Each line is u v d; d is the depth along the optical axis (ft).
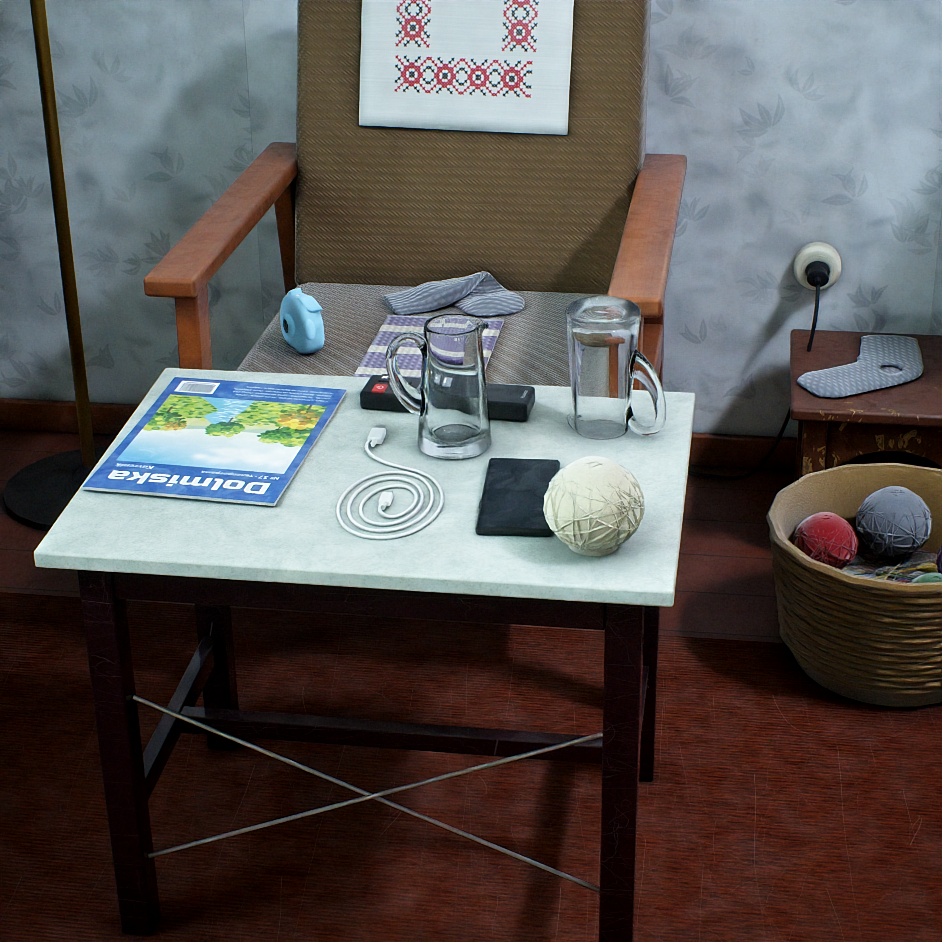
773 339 9.932
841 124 9.382
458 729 7.108
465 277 8.867
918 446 8.962
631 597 5.887
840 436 8.997
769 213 9.636
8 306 10.499
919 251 9.609
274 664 8.543
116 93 9.859
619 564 6.011
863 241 9.629
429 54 8.893
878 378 9.103
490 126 8.914
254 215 8.392
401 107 8.957
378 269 9.130
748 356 9.994
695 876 7.186
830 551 8.324
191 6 9.597
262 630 8.802
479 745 7.071
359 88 8.986
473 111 8.909
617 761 6.283
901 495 8.485
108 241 10.237
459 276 9.080
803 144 9.454
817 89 9.323
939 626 7.864
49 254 10.322
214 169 9.967
